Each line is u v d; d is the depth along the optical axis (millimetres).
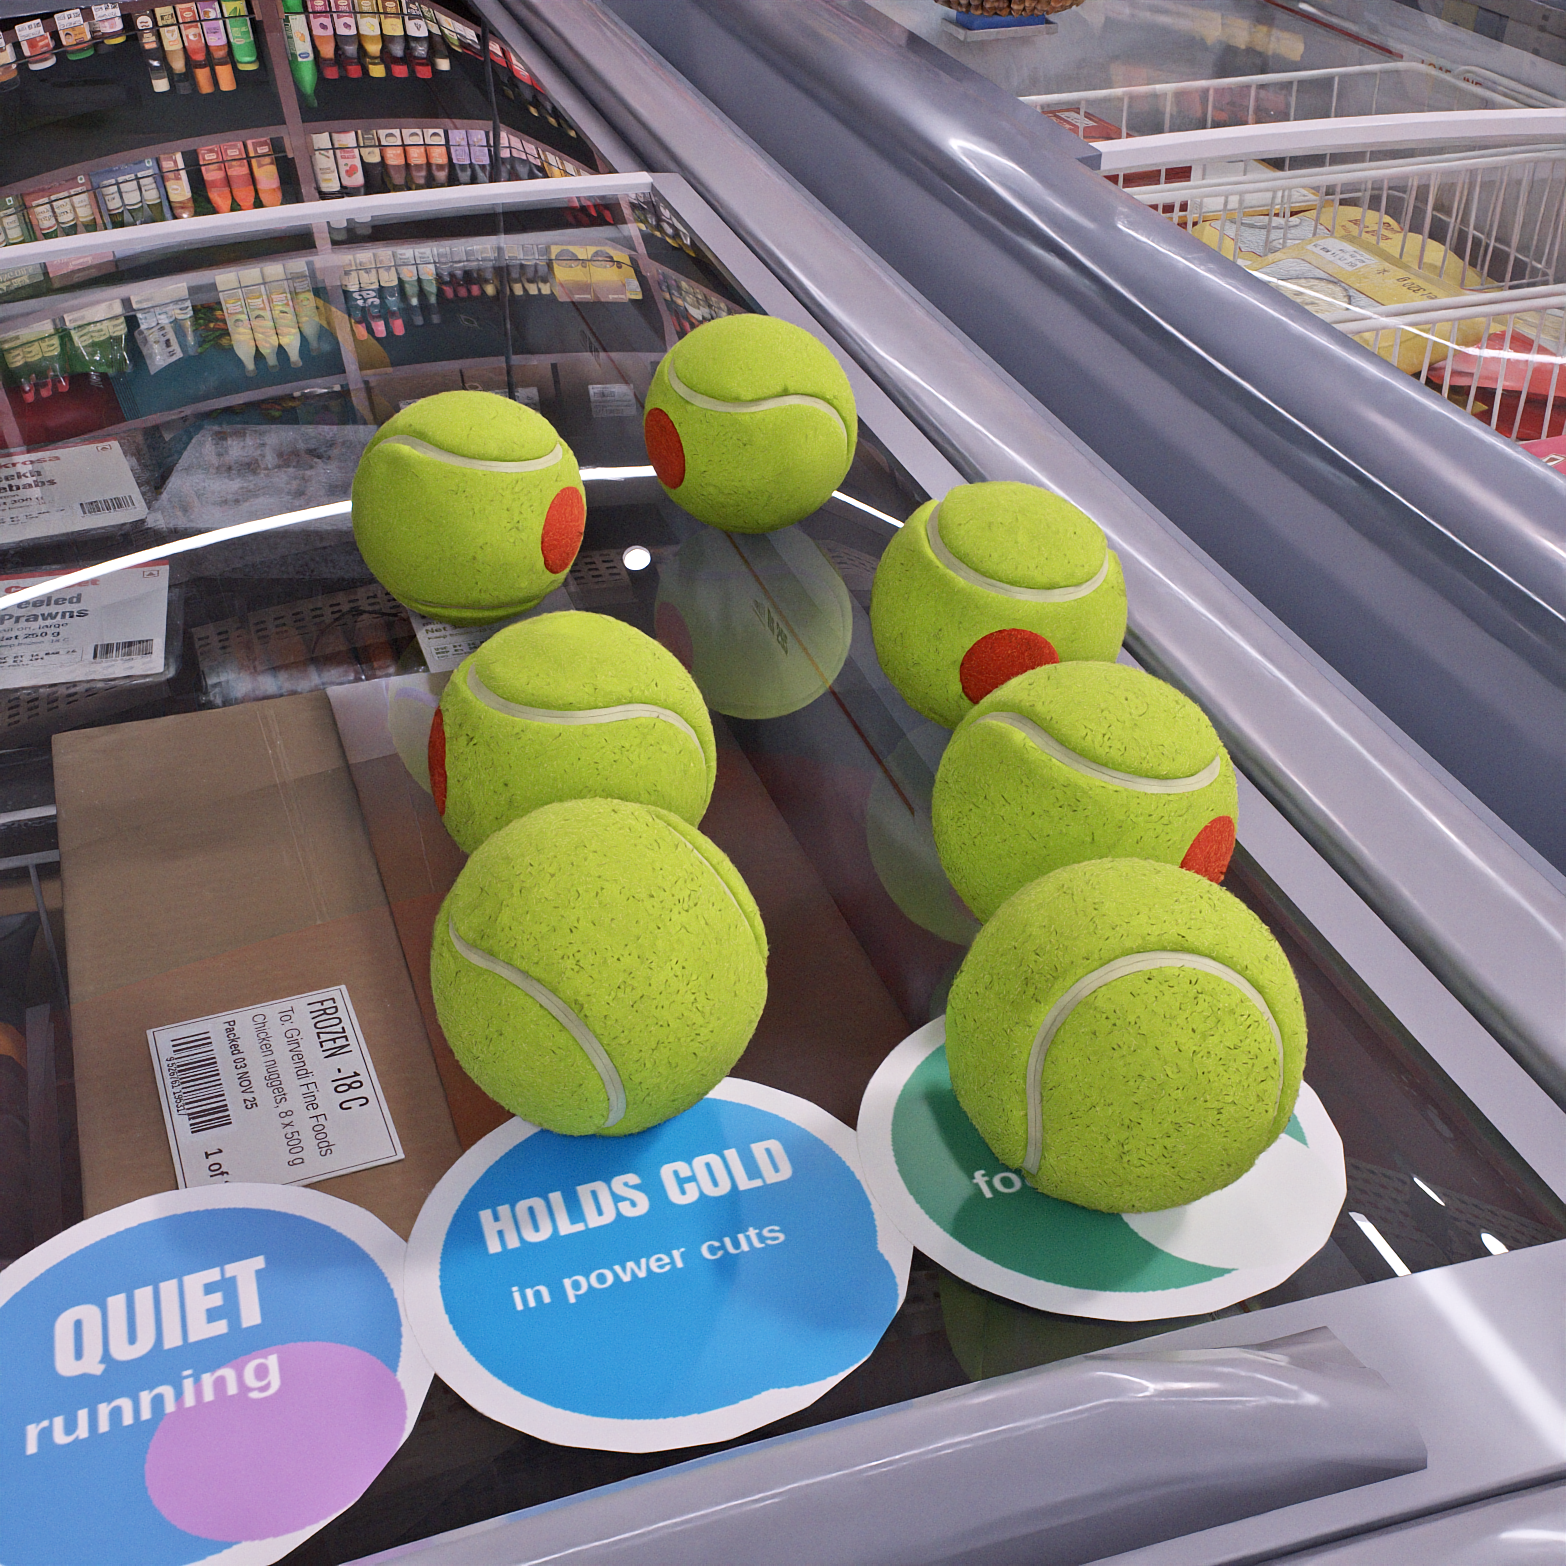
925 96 1096
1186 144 1026
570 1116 393
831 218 1215
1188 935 367
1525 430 1242
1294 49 1808
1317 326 797
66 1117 1134
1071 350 905
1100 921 370
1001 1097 373
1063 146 1028
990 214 975
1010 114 1080
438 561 569
